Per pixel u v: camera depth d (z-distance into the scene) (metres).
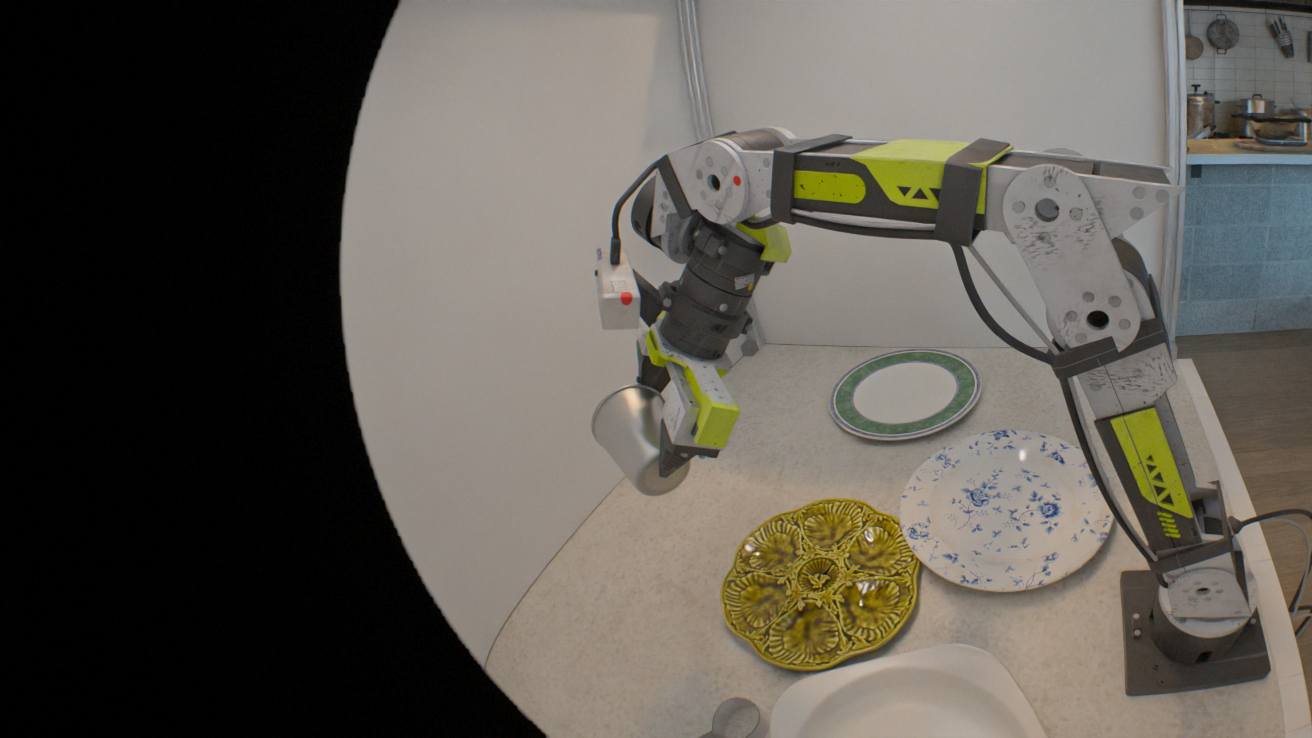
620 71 0.643
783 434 0.739
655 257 0.750
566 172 0.556
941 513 0.559
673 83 0.776
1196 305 2.302
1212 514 0.339
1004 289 0.246
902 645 0.399
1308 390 1.791
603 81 0.609
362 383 0.163
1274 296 2.222
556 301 0.540
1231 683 0.301
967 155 0.243
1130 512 0.537
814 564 0.485
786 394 0.850
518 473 0.431
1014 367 0.879
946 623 0.423
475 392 0.385
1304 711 0.243
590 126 0.594
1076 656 0.372
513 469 0.424
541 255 0.515
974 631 0.411
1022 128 0.786
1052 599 0.439
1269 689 0.283
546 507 0.464
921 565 0.496
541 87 0.490
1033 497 0.574
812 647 0.386
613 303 0.249
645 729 0.253
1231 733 0.253
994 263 0.886
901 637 0.408
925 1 0.728
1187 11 3.541
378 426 0.184
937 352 0.920
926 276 0.917
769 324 1.025
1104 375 0.259
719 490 0.616
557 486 0.494
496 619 0.283
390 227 0.253
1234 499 0.525
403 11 0.162
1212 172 2.049
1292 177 1.990
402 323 0.273
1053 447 0.641
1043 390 0.803
